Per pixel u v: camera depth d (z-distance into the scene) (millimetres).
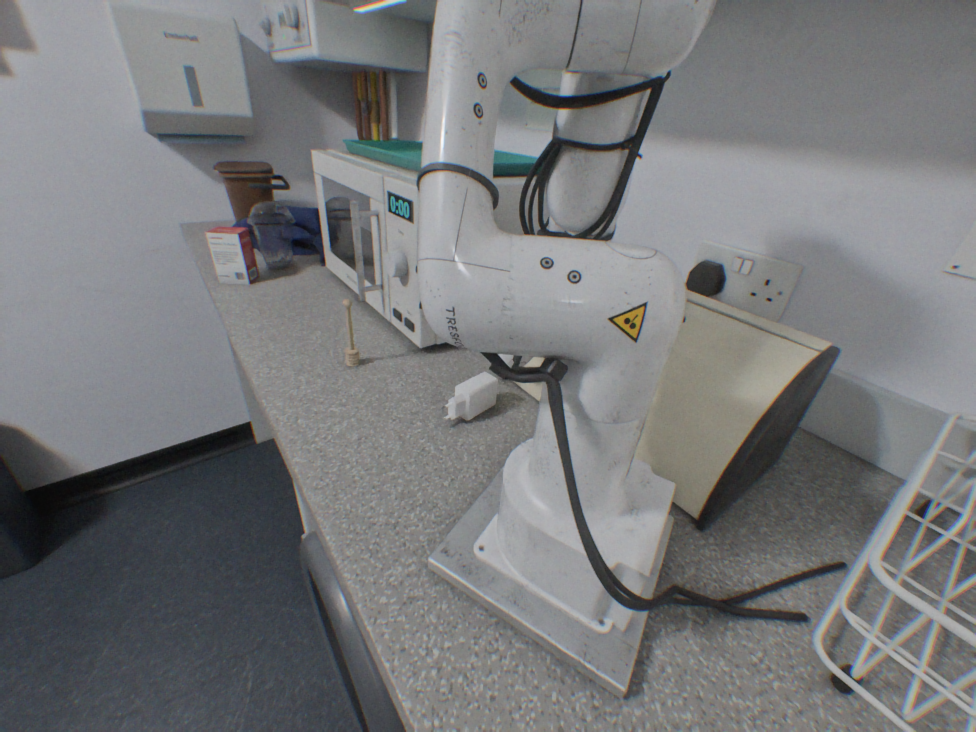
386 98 1214
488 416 578
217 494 1524
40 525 1347
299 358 673
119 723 963
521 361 492
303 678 1061
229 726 971
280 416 549
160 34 1016
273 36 1138
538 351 265
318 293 900
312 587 876
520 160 834
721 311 522
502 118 948
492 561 371
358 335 752
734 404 427
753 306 621
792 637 352
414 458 500
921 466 363
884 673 333
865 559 335
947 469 491
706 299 552
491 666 319
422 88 1165
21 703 982
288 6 960
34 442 1322
